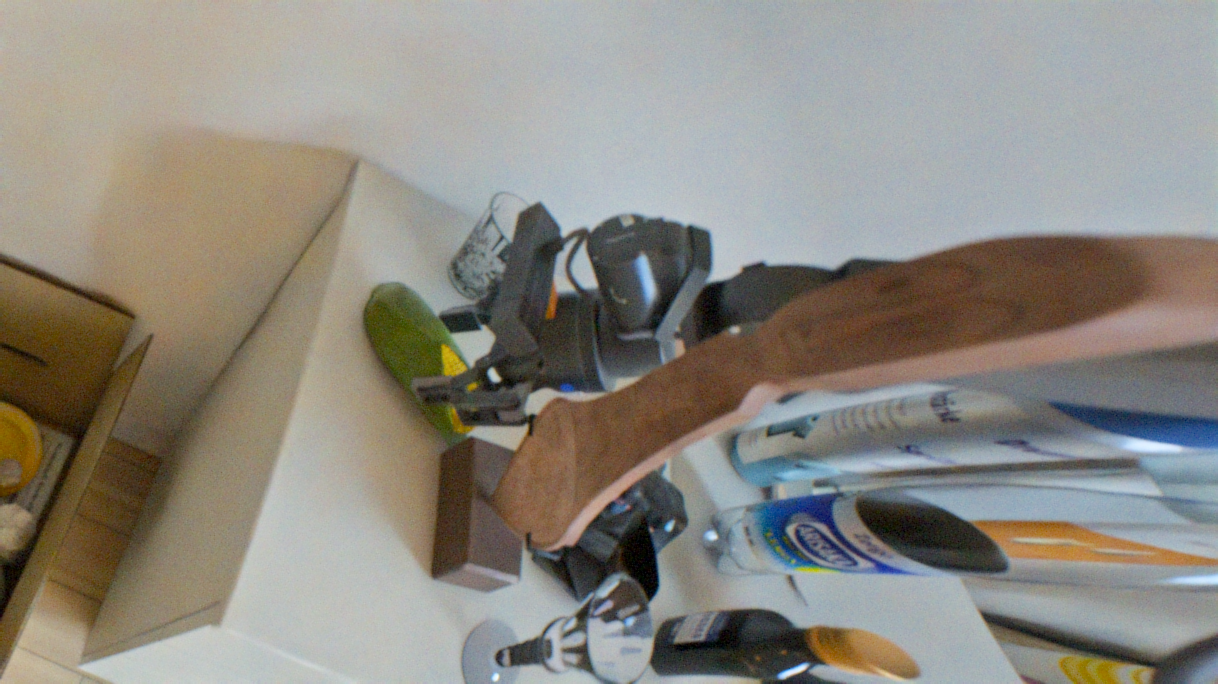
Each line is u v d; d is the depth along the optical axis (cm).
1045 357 20.0
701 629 45.3
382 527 53.7
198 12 63.0
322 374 58.2
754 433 56.3
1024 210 41.9
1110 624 71.7
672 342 36.7
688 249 31.2
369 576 52.3
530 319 39.6
